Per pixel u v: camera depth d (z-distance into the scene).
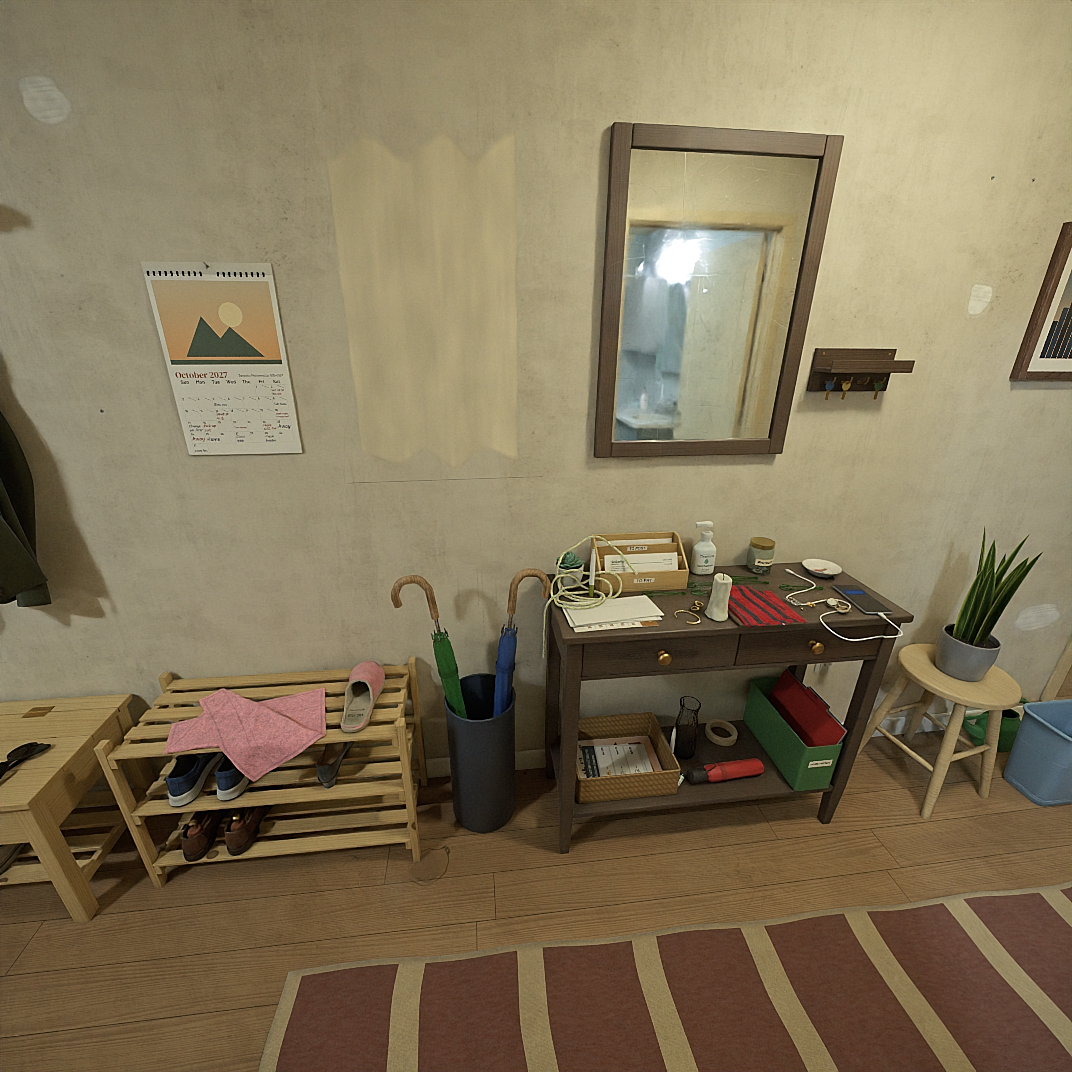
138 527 1.310
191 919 1.315
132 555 1.336
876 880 1.420
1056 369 1.423
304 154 1.054
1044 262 1.323
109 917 1.317
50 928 1.290
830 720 1.496
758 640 1.267
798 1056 1.064
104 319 1.124
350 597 1.458
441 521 1.402
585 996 1.162
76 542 1.305
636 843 1.525
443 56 1.019
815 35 1.078
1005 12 1.101
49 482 1.241
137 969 1.208
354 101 1.030
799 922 1.310
